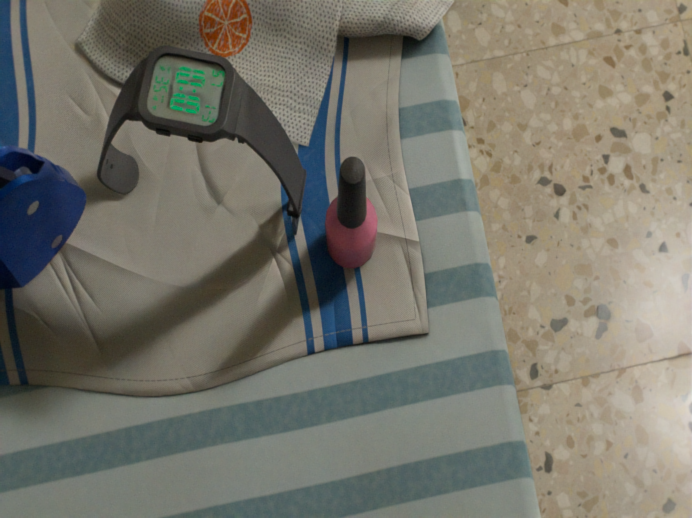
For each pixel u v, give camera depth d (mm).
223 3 742
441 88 747
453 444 675
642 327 1638
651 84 1756
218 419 680
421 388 686
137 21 743
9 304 701
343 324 697
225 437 677
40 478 670
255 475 670
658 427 1594
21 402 684
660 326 1639
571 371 1619
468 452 674
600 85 1756
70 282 706
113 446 676
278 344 694
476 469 671
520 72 1763
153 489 668
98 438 677
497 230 1684
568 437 1590
